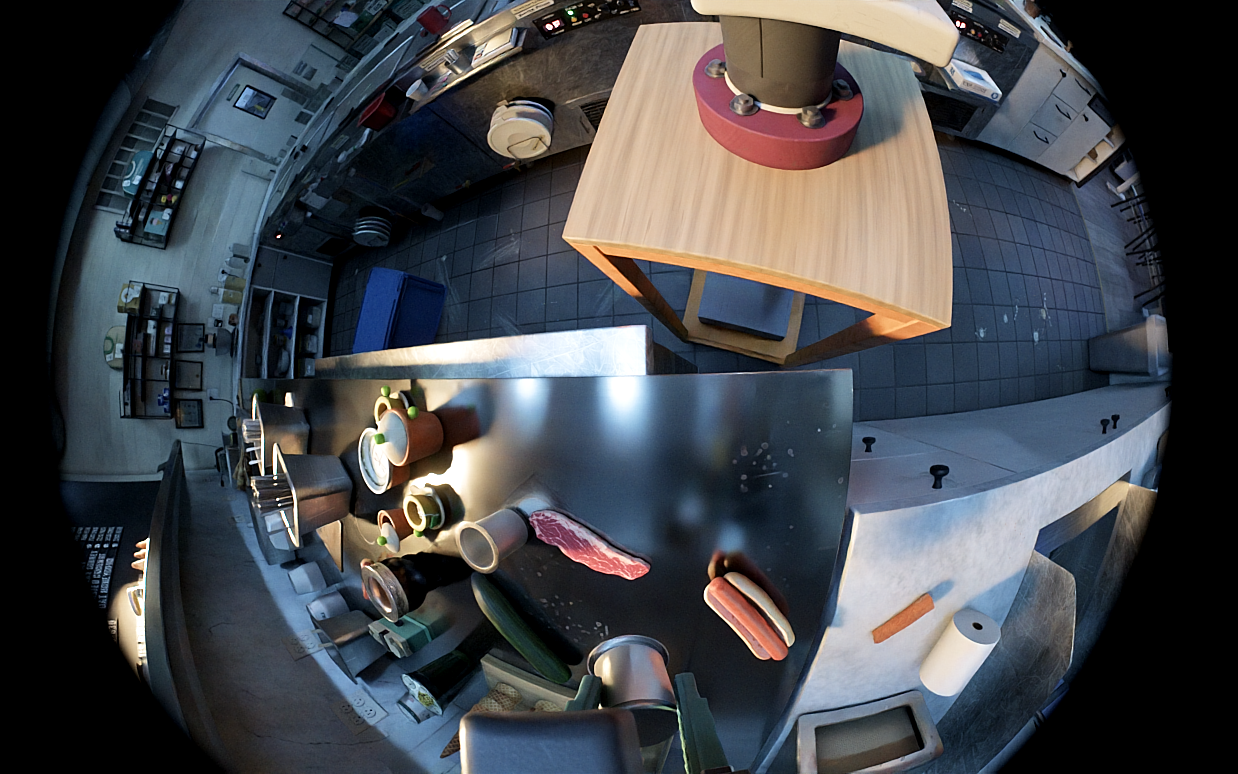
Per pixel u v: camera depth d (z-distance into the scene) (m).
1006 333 0.669
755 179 0.251
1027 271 0.585
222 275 1.341
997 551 0.141
